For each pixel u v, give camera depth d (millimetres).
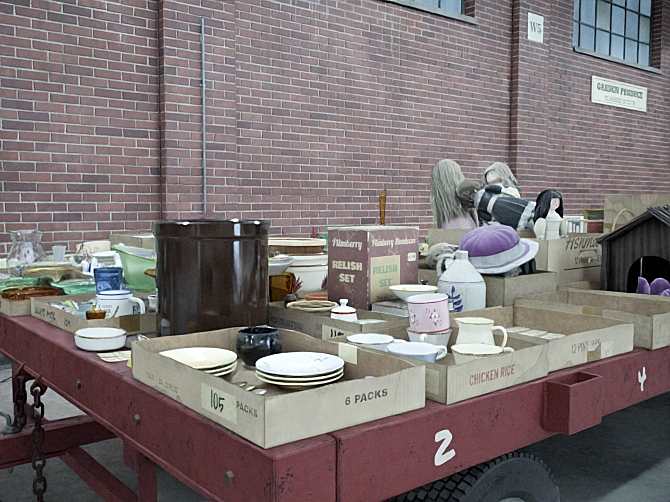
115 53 4782
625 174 9500
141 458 1375
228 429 887
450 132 7097
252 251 1367
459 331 1209
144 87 4932
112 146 4811
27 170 4453
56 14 4512
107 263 2595
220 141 5245
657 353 1414
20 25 4374
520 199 2384
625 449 2971
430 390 1016
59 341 1451
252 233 1360
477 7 7259
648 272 1965
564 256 1888
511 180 2725
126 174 4888
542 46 7890
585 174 8831
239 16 5409
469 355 1082
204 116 5119
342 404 884
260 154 5610
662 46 9983
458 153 7204
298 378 1022
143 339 1219
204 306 1328
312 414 854
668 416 3435
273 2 5601
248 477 841
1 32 4305
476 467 1499
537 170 7968
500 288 1653
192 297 1328
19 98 4396
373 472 901
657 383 1422
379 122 6441
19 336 1673
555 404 1139
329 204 6106
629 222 1799
